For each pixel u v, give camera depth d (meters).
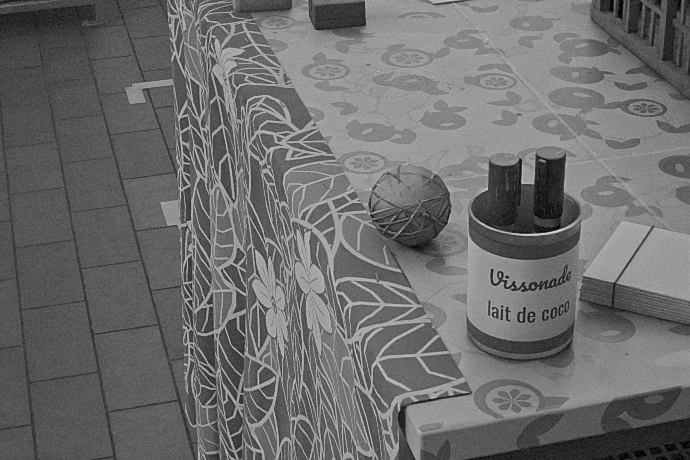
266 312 1.378
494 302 0.916
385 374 0.922
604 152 1.207
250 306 1.412
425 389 0.902
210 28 1.501
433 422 0.874
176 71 1.835
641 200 1.127
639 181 1.157
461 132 1.249
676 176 1.163
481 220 0.946
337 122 1.274
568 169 1.179
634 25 1.408
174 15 1.797
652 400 0.901
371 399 0.964
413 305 0.993
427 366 0.925
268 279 1.346
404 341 0.952
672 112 1.277
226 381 1.694
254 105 1.311
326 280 1.057
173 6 1.793
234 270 1.595
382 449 0.949
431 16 1.512
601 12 1.465
